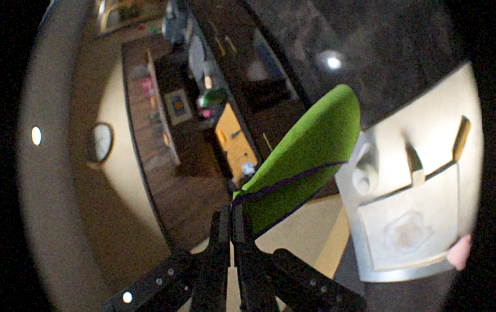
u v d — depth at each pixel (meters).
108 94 0.923
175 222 1.015
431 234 0.150
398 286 0.777
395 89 0.679
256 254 0.069
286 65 1.461
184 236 1.019
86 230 0.566
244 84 1.066
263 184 0.123
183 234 1.020
